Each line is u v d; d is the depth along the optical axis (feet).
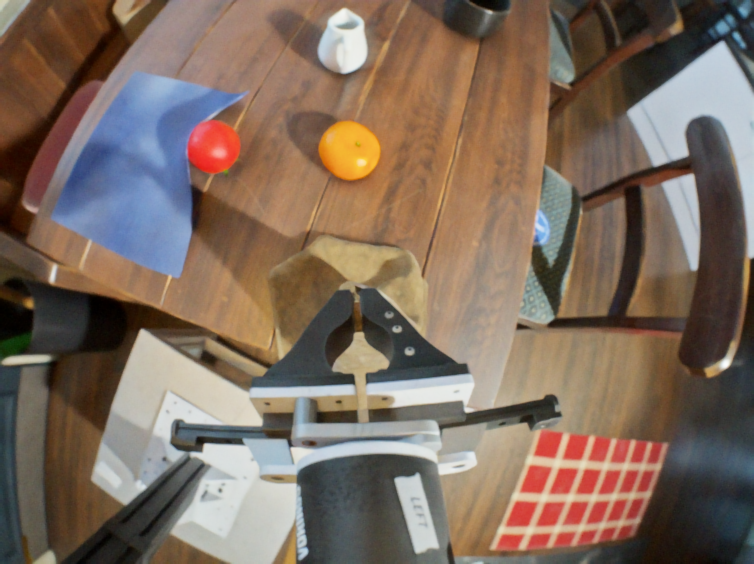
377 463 0.338
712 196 1.439
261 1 1.444
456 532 3.518
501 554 3.542
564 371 4.046
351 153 1.214
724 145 1.324
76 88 2.097
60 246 1.112
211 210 1.254
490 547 3.532
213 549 1.771
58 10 1.369
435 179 1.419
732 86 2.744
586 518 3.779
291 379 0.438
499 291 1.391
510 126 1.535
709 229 1.437
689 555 4.044
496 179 1.470
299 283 1.246
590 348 4.162
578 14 2.907
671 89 3.906
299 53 1.419
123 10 1.688
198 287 1.205
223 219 1.257
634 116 4.991
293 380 0.437
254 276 1.246
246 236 1.262
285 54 1.408
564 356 4.076
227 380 2.026
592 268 4.346
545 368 4.007
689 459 4.288
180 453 1.767
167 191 1.227
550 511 3.717
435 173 1.424
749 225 3.323
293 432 0.383
